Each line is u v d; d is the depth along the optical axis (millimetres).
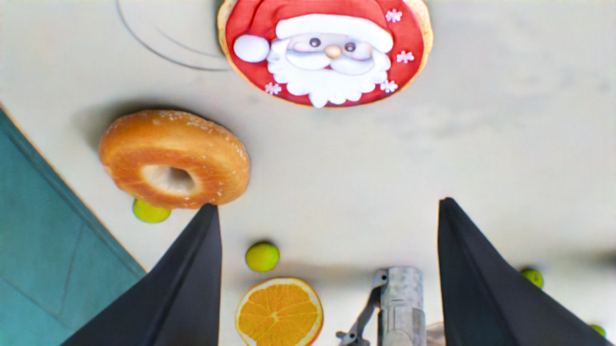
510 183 405
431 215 445
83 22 309
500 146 373
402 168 399
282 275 546
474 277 102
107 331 91
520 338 86
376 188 420
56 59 333
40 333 1040
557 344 84
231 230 483
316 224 466
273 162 402
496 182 405
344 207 443
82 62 334
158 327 93
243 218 466
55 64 337
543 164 386
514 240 469
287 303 537
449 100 342
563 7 282
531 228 453
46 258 1077
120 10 301
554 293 548
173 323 98
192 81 342
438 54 314
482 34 300
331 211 449
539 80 324
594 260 491
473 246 111
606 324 609
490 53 310
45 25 312
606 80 320
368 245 489
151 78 342
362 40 288
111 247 1317
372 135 372
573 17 286
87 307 1203
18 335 978
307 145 385
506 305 94
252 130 376
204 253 118
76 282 1170
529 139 366
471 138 369
